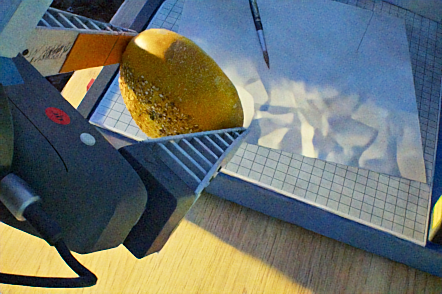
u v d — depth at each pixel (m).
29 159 0.249
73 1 2.254
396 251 0.644
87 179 0.254
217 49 0.746
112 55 0.387
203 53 0.358
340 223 0.640
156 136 0.385
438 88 0.784
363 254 0.665
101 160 0.263
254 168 0.651
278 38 0.779
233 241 0.645
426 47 0.830
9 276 0.234
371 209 0.647
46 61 0.348
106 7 2.265
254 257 0.638
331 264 0.650
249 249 0.643
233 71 0.729
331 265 0.649
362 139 0.703
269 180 0.645
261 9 0.807
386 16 0.852
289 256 0.647
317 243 0.662
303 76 0.746
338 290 0.633
